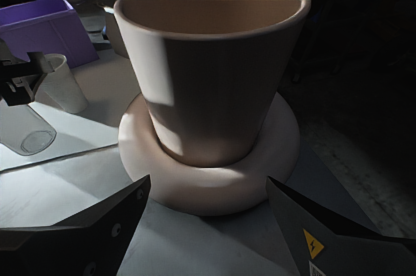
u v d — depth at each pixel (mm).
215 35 104
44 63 151
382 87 1636
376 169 1155
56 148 315
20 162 300
